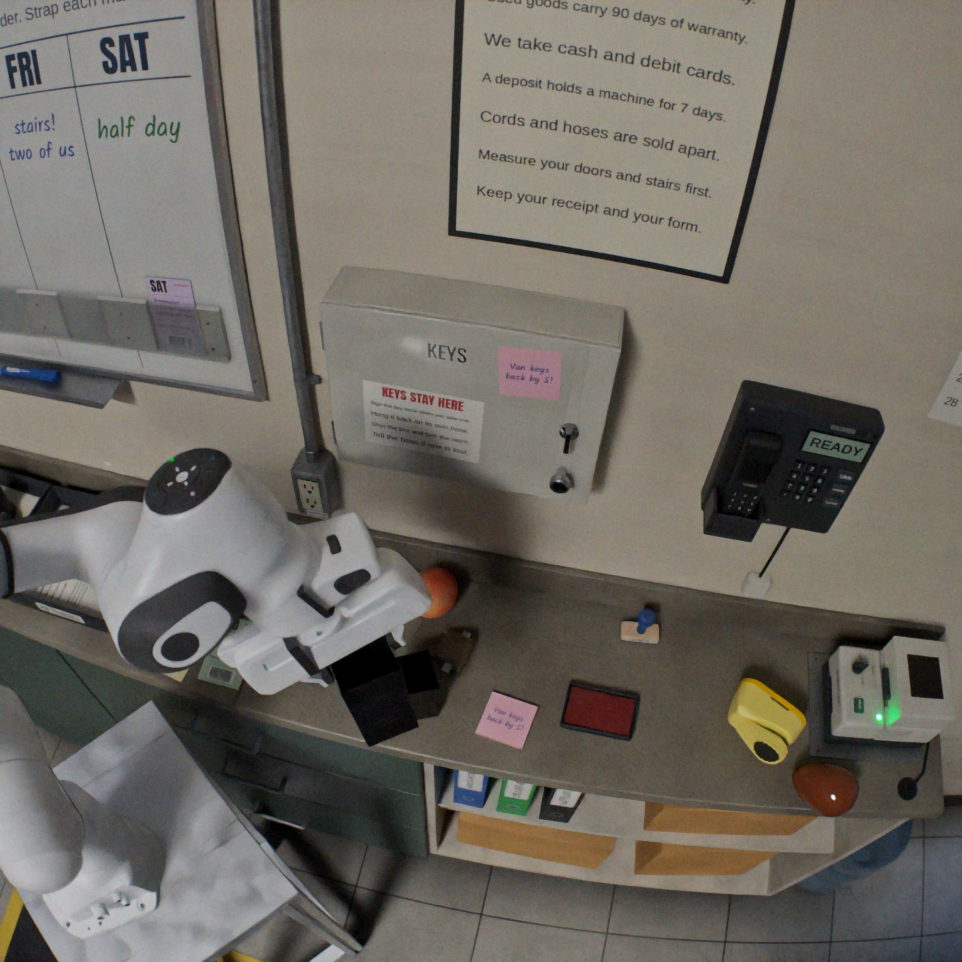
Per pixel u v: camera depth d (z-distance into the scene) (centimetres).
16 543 51.3
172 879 86.1
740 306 80.1
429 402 89.6
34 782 59.8
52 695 142.9
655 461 100.6
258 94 71.8
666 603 121.2
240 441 115.6
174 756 99.2
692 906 165.1
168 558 50.4
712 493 95.5
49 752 181.6
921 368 79.1
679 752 106.7
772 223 71.6
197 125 74.3
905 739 102.3
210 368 103.0
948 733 143.9
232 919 83.4
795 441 87.1
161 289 93.3
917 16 50.1
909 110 57.6
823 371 83.5
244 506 52.3
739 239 73.4
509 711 110.3
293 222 83.9
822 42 55.6
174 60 68.1
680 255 76.6
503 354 82.0
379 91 69.8
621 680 115.2
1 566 50.4
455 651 114.6
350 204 80.8
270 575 56.2
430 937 159.1
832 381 84.2
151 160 78.5
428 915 163.3
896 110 58.1
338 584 60.7
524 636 120.2
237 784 151.1
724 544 110.0
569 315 81.9
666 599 120.4
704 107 63.6
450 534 121.7
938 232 66.1
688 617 123.1
